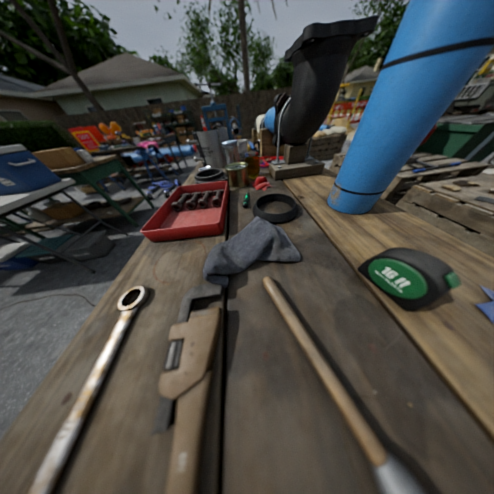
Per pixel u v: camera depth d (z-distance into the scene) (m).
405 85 0.189
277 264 0.258
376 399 0.131
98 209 1.822
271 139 0.809
